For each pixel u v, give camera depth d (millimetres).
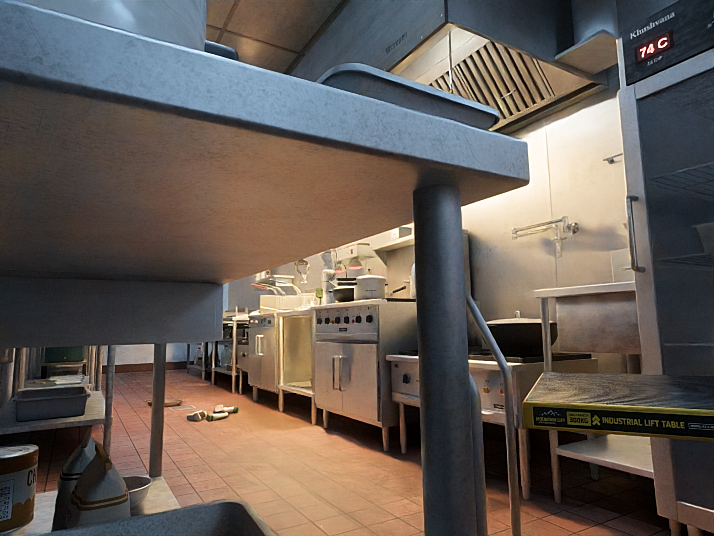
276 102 276
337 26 2827
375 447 2966
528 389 2083
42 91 222
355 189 387
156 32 364
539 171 2910
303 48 3676
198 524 641
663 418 624
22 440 3366
